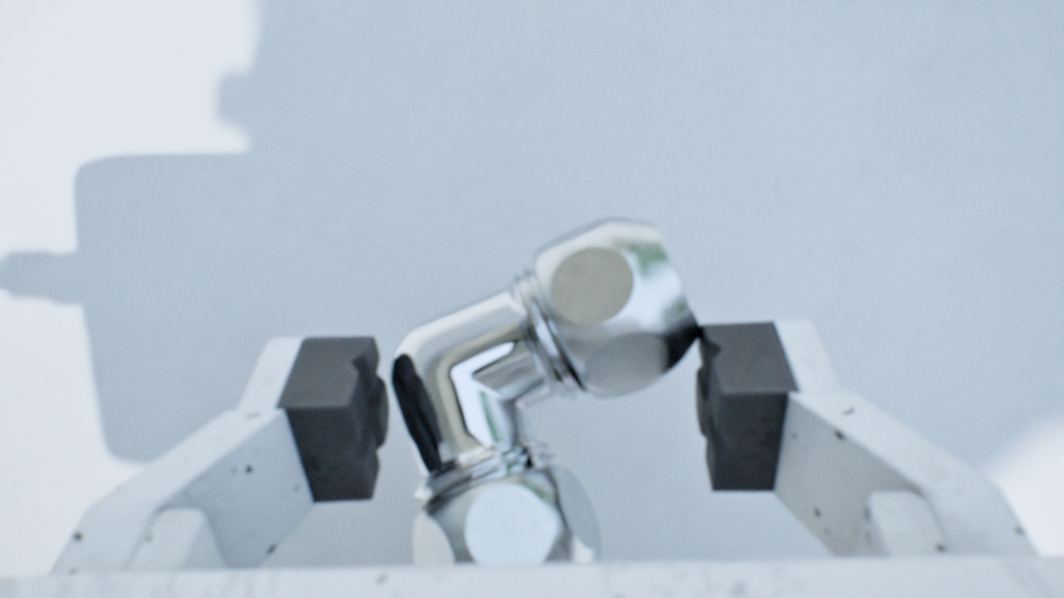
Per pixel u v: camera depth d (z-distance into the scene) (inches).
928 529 3.23
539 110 7.73
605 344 4.27
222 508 3.94
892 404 7.16
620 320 4.23
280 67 8.13
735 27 7.51
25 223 8.44
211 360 8.08
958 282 7.13
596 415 7.52
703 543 7.33
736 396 4.03
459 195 7.80
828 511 4.01
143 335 8.20
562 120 7.70
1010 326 7.06
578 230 4.70
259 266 8.06
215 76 8.22
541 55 7.75
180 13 8.31
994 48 7.18
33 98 8.50
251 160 8.12
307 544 7.85
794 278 7.33
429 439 4.48
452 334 4.58
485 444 4.40
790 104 7.41
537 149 7.72
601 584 2.80
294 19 8.13
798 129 7.39
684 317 4.36
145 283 8.22
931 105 7.23
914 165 7.23
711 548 7.32
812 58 7.40
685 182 7.51
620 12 7.67
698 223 7.47
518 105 7.76
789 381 4.06
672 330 4.33
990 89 7.17
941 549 3.15
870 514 3.34
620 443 7.48
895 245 7.22
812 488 4.06
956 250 7.15
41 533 8.25
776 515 7.25
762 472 4.32
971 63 7.20
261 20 8.18
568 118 7.69
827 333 7.27
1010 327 7.06
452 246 7.79
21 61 8.54
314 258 7.98
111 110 8.36
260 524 4.20
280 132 8.09
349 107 8.00
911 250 7.20
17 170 8.48
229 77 8.20
